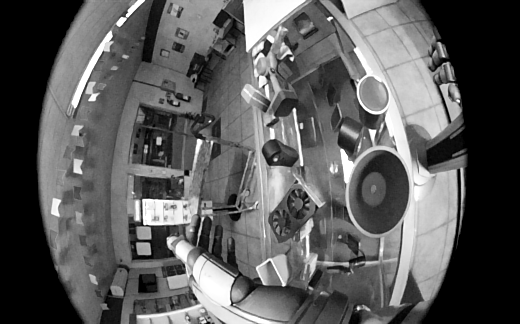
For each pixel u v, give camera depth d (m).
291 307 0.050
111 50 0.798
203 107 4.095
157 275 1.975
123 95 2.058
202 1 1.802
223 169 2.615
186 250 0.094
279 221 0.392
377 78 0.155
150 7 1.338
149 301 1.123
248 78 2.262
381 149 0.148
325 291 0.055
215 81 3.570
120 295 0.807
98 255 0.799
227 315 0.056
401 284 0.094
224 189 2.525
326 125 0.732
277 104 0.391
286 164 0.383
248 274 1.809
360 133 0.175
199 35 2.680
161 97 3.183
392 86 0.603
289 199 0.391
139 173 2.522
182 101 3.705
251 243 1.831
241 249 1.993
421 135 0.383
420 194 0.377
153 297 1.264
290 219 0.366
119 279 1.024
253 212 1.862
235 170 2.290
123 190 2.124
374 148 0.158
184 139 5.966
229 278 0.071
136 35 1.481
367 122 0.217
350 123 0.182
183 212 1.496
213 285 0.067
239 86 2.470
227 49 3.201
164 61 3.082
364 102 0.185
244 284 0.069
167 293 1.524
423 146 0.338
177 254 0.097
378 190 0.207
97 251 0.804
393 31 0.409
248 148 1.431
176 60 3.223
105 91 1.080
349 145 0.187
